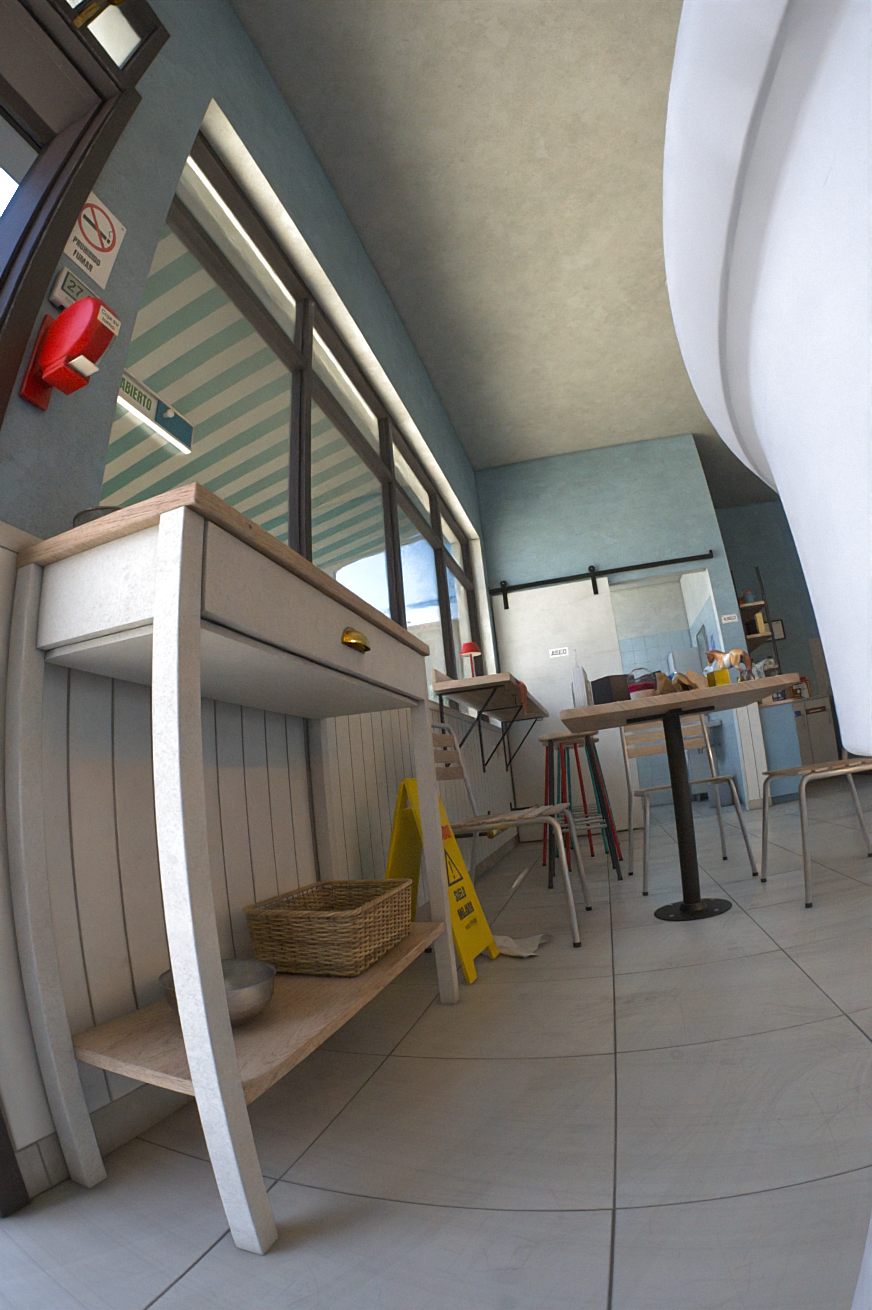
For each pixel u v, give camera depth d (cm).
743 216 10.2
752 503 662.6
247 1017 68.9
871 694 11.5
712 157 9.3
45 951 57.7
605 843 345.3
